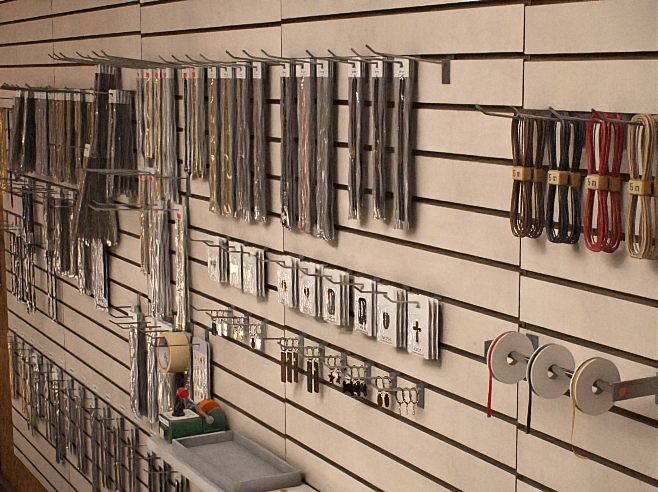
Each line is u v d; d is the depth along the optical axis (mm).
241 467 2560
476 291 1891
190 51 2865
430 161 1980
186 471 2584
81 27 3613
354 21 2167
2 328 5019
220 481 2445
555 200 1703
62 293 4015
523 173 1690
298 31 2363
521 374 1704
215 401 2887
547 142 1640
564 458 1727
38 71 4077
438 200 1989
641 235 1524
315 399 2415
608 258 1613
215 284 2834
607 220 1559
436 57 1963
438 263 1981
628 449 1606
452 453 1986
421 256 2026
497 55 1818
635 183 1490
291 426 2523
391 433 2157
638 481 1593
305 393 2453
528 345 1704
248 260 2575
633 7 1537
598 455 1661
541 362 1603
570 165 1668
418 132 2006
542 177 1707
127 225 3370
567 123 1609
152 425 3306
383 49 2085
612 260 1607
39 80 4074
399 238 2084
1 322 5027
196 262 2931
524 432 1807
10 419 5011
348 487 2318
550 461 1756
